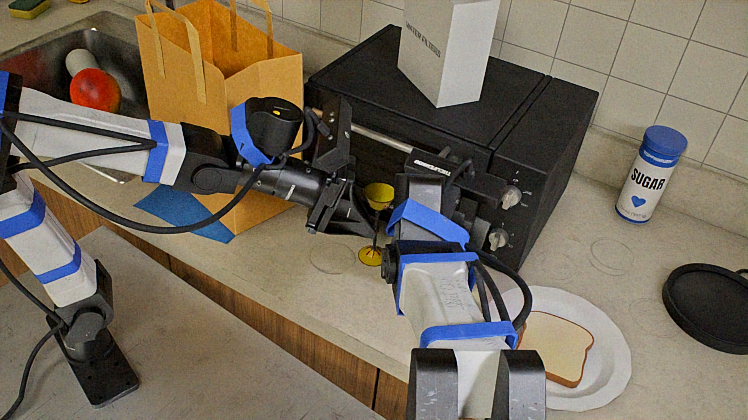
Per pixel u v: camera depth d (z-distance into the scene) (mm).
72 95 1511
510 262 1002
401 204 692
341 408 894
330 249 1064
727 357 952
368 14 1367
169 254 1150
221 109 935
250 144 753
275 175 796
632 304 1022
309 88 1021
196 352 946
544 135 954
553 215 1181
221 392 898
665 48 1089
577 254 1104
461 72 964
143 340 954
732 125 1099
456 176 734
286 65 951
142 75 1604
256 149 756
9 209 701
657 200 1149
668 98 1133
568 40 1171
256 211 1075
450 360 424
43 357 915
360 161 1162
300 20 1472
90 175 1161
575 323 959
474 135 938
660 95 1137
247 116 752
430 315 501
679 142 1078
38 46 1523
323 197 801
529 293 553
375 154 1065
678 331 985
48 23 1620
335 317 953
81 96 1495
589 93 1069
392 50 1130
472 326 467
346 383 1073
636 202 1150
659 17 1067
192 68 940
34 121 622
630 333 974
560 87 1076
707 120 1117
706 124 1122
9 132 592
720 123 1108
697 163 1169
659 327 988
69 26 1608
